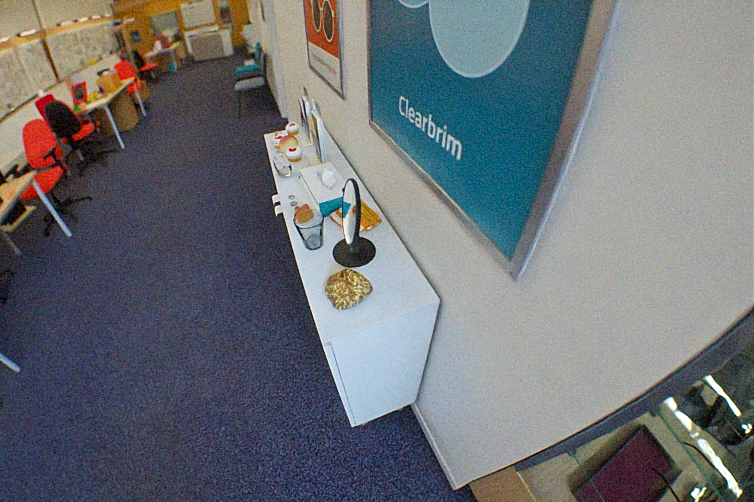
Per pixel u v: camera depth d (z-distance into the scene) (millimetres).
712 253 196
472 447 837
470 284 620
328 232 930
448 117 509
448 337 799
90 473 1017
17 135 3127
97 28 6054
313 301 748
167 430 1255
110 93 3497
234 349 1620
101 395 1324
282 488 1130
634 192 258
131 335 1625
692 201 205
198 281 1965
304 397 1448
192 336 1660
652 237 251
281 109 3966
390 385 1025
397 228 940
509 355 547
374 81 757
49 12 3973
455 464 1044
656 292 257
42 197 1947
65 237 2282
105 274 1974
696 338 220
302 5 1318
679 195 215
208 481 1112
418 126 617
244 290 1925
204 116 4300
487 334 606
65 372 1378
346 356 755
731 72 144
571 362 396
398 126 705
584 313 358
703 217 199
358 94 929
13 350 1403
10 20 2853
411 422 1370
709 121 173
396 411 1410
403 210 854
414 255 870
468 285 629
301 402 1428
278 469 1189
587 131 289
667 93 198
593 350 353
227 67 6987
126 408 1299
